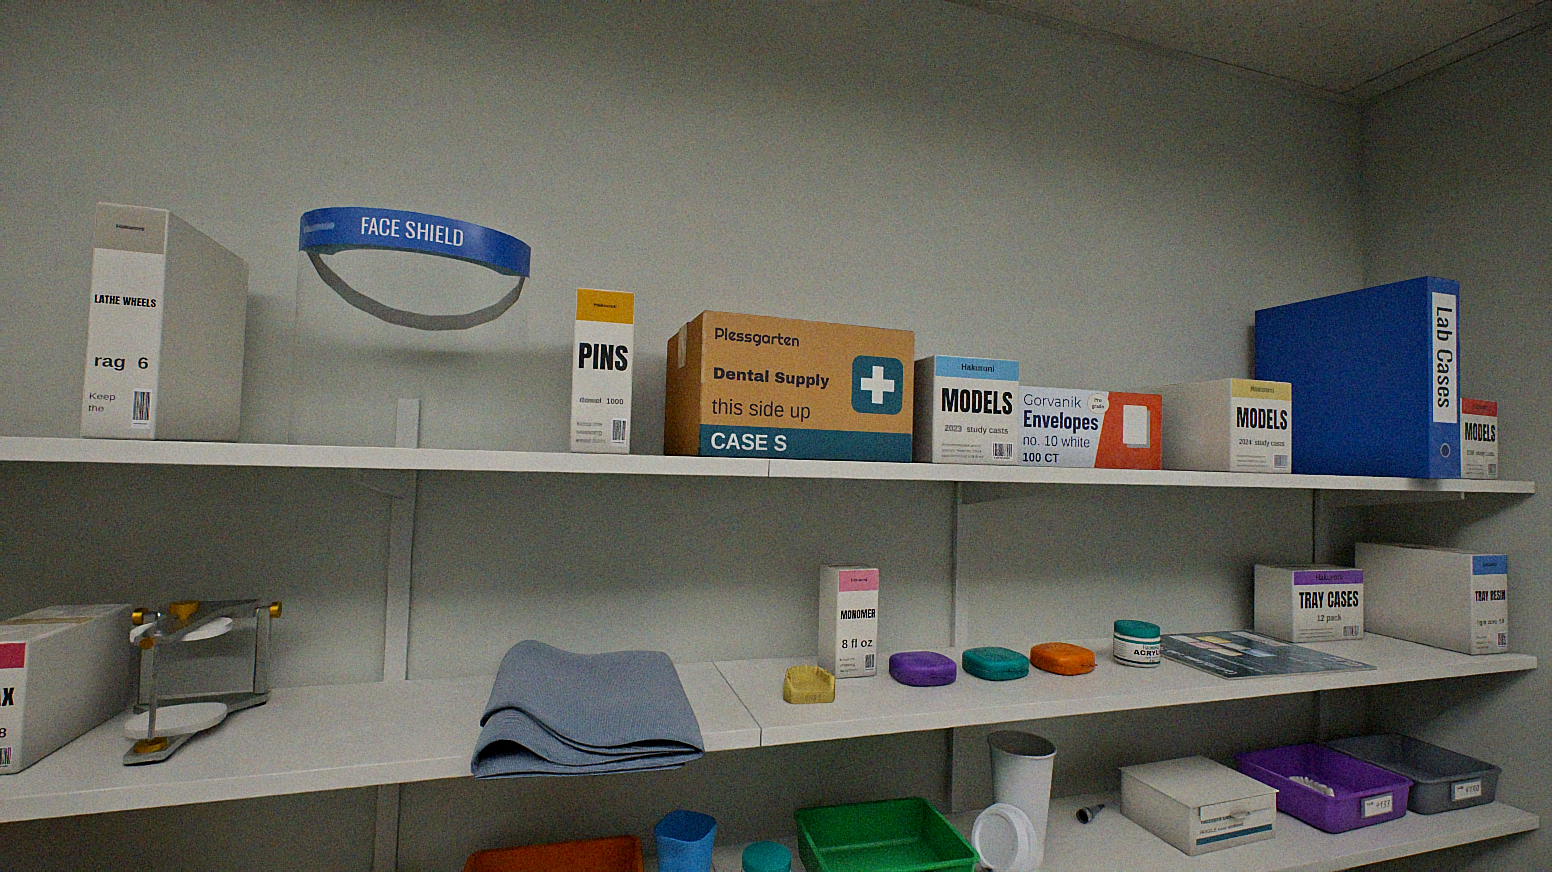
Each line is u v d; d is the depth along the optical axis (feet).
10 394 2.402
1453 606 3.648
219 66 2.615
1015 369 2.745
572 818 2.919
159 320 1.920
